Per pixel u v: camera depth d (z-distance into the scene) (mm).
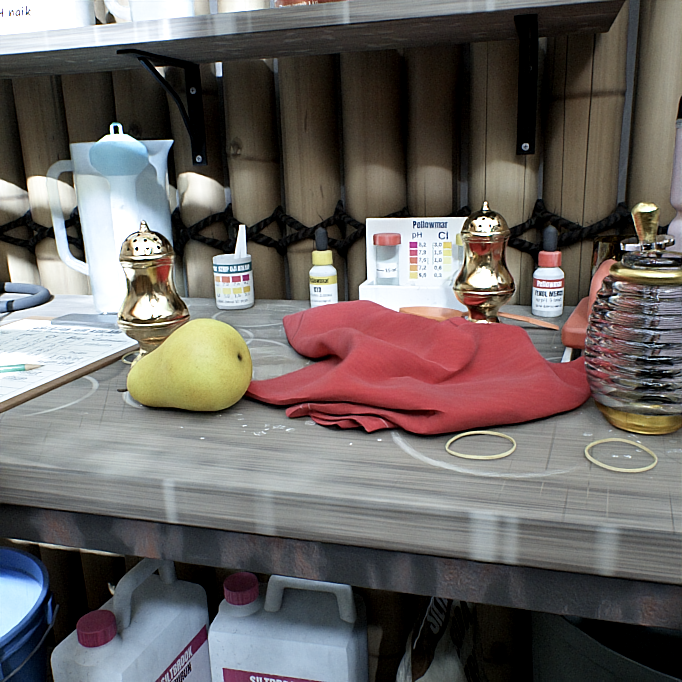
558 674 593
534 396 460
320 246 804
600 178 777
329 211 881
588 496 367
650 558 336
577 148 772
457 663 730
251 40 693
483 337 545
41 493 432
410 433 457
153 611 886
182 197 922
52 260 996
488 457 410
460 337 522
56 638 1203
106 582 1137
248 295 844
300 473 405
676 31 718
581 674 562
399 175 849
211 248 933
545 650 612
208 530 423
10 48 723
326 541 385
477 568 380
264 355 647
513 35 722
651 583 355
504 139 789
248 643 840
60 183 974
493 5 590
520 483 384
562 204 795
